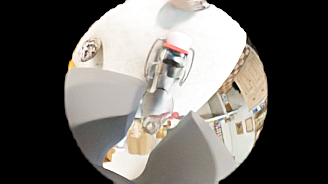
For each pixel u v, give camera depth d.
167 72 0.058
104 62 0.062
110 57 0.060
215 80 0.116
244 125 0.970
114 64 0.070
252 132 0.550
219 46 0.057
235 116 1.414
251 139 0.468
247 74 0.739
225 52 0.062
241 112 1.178
